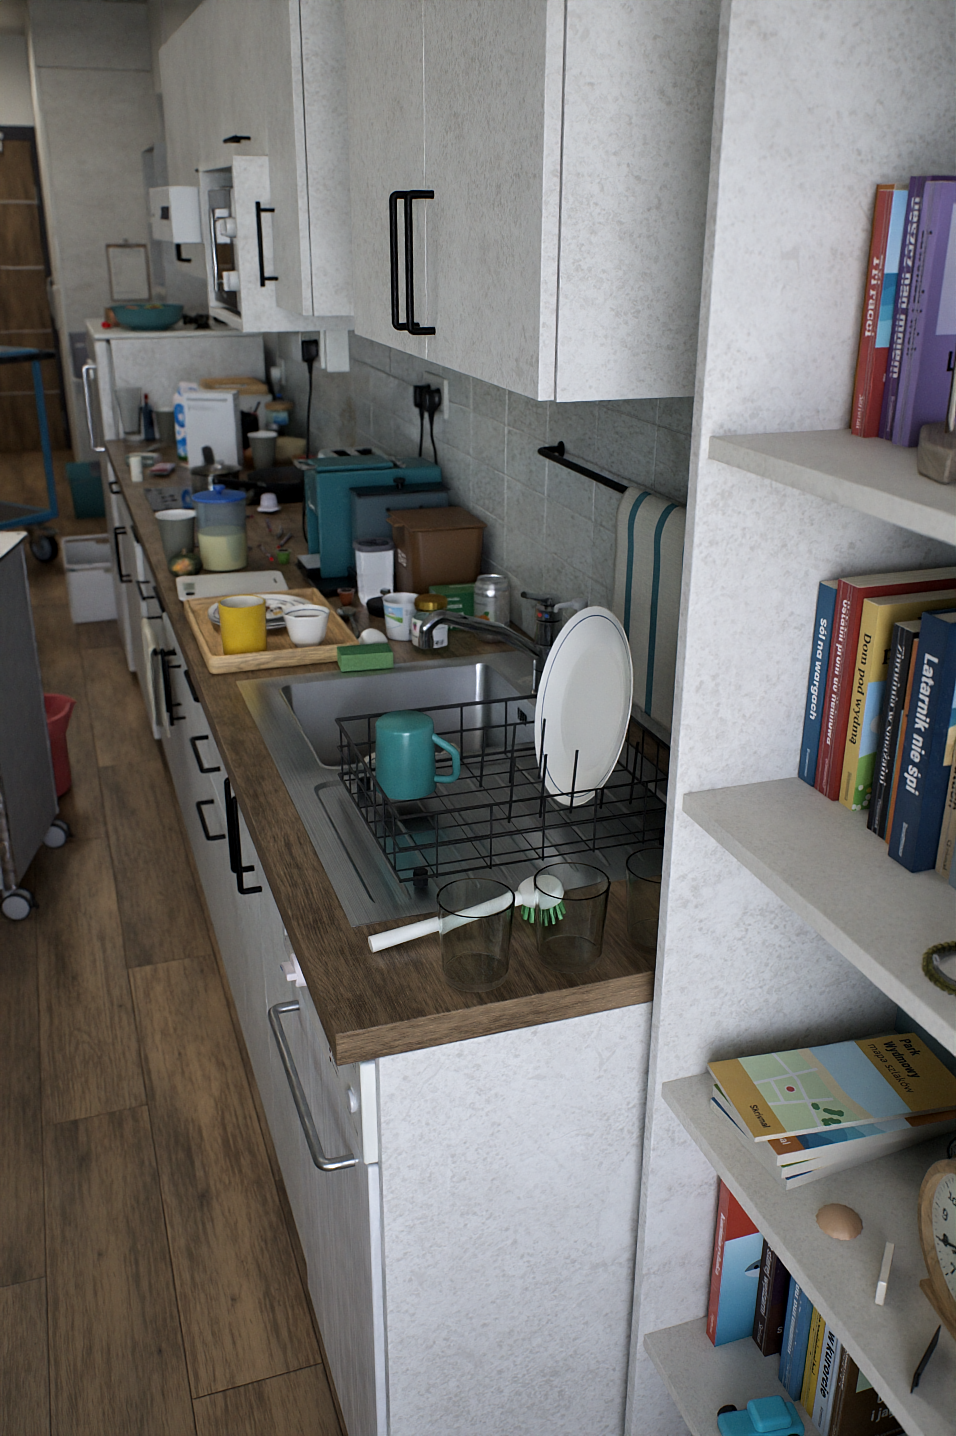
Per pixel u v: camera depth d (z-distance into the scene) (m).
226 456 3.745
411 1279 1.345
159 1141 2.364
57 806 3.439
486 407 2.397
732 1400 1.344
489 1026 1.257
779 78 0.955
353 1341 1.535
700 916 1.228
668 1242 1.381
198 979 2.863
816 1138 1.157
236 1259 2.099
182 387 3.886
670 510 1.622
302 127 2.225
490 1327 1.411
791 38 0.947
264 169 2.485
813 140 0.981
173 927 3.070
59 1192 2.240
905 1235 1.099
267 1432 1.803
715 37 1.215
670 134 1.235
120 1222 2.175
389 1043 1.223
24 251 8.602
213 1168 2.298
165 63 3.805
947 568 1.133
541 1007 1.270
